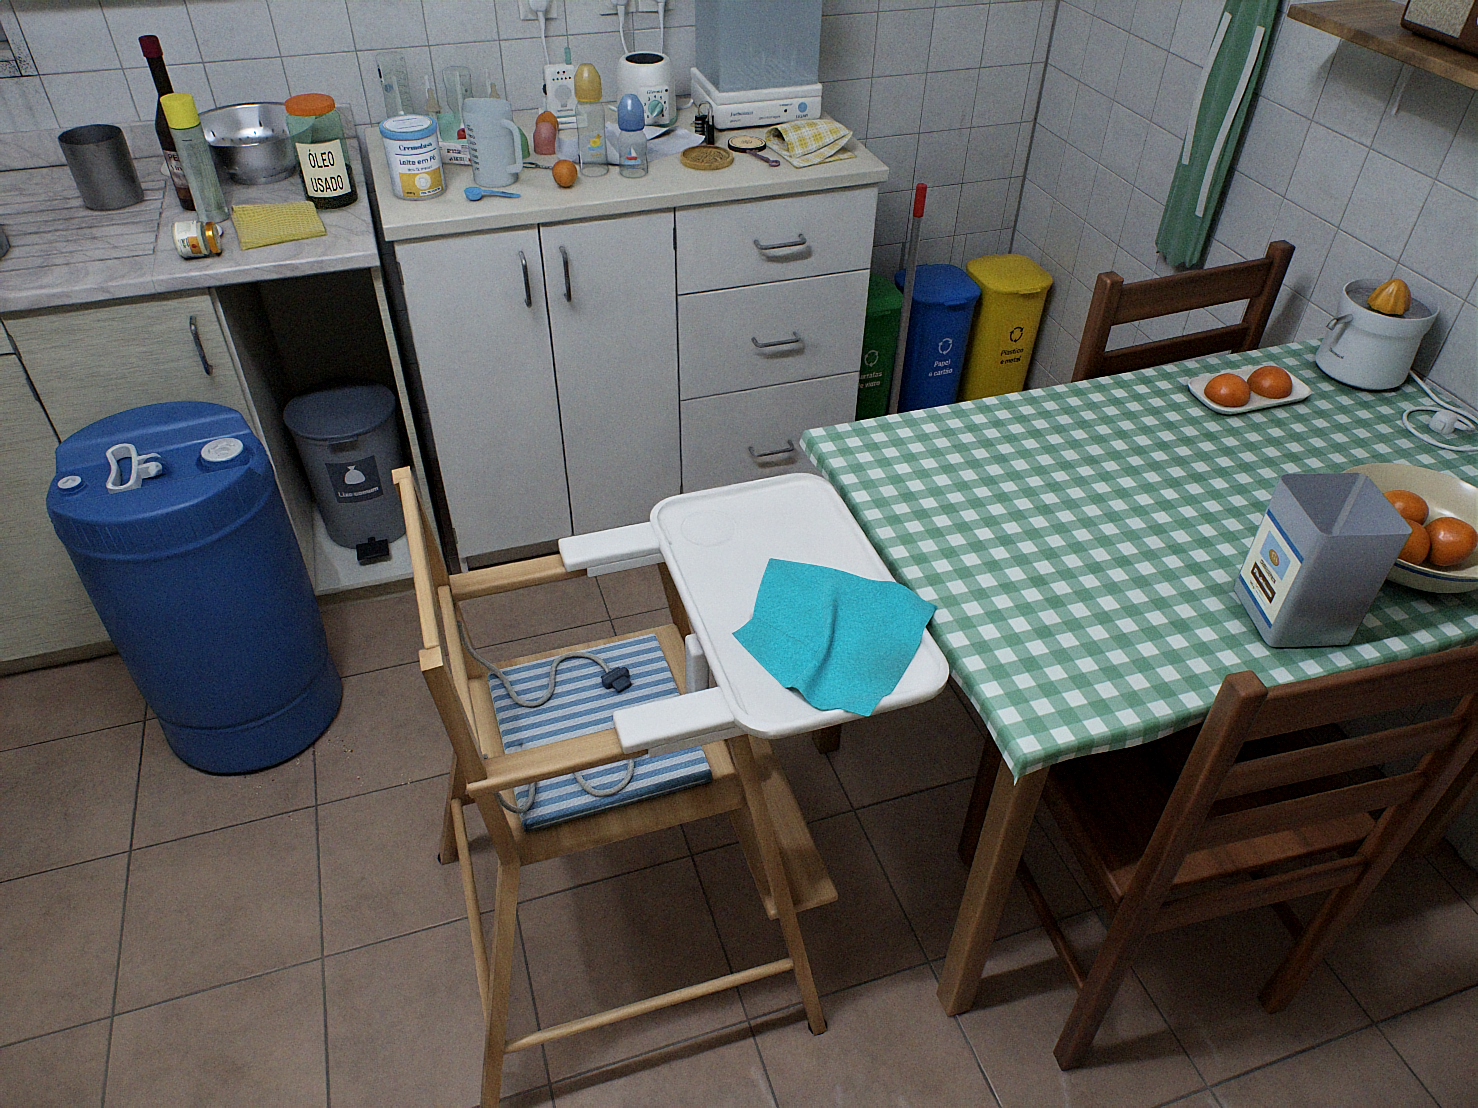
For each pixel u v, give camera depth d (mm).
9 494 2005
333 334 2605
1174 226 2369
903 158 2815
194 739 2045
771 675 1334
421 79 2323
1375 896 1959
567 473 2447
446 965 1828
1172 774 1586
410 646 2396
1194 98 2224
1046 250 2933
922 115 2755
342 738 2195
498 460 2364
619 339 2269
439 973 1817
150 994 1781
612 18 2369
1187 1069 1716
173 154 1962
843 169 2196
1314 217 2061
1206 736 1193
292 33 2192
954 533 1548
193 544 1757
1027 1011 1784
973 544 1530
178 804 2067
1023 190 2984
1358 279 1865
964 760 2179
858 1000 1794
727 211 2164
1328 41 1954
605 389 2336
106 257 1886
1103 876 1468
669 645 1634
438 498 2802
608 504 2540
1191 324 2445
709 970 1829
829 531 1550
